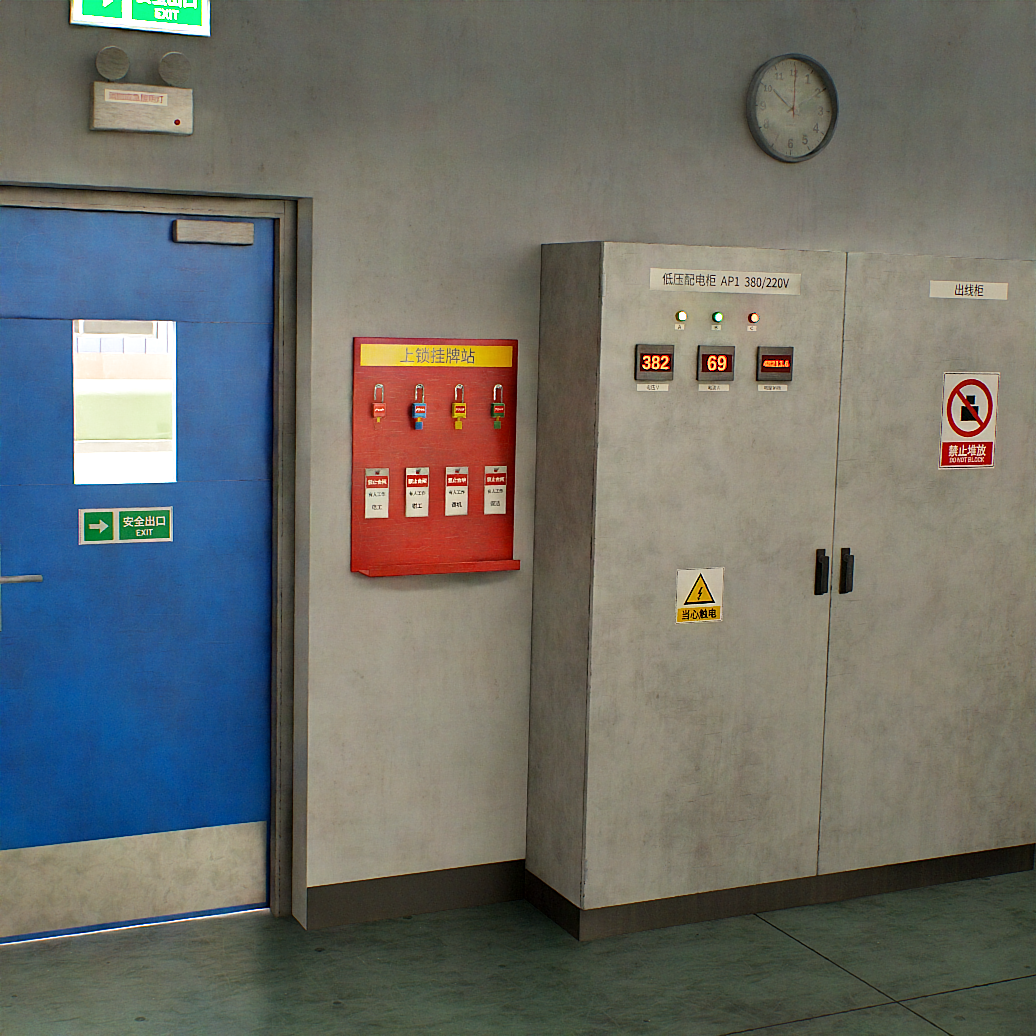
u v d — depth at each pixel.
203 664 4.759
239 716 4.825
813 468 4.877
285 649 4.796
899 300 4.935
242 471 4.739
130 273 4.536
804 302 4.792
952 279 5.009
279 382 4.691
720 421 4.720
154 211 4.484
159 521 4.653
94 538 4.581
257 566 4.792
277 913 4.887
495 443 4.844
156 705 4.715
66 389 4.501
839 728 5.035
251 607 4.800
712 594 4.780
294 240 4.659
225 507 4.730
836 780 5.054
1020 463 5.211
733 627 4.825
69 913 4.680
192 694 4.756
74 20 4.186
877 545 5.011
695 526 4.727
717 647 4.810
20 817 4.589
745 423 4.757
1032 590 5.297
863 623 5.025
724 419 4.725
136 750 4.706
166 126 4.287
